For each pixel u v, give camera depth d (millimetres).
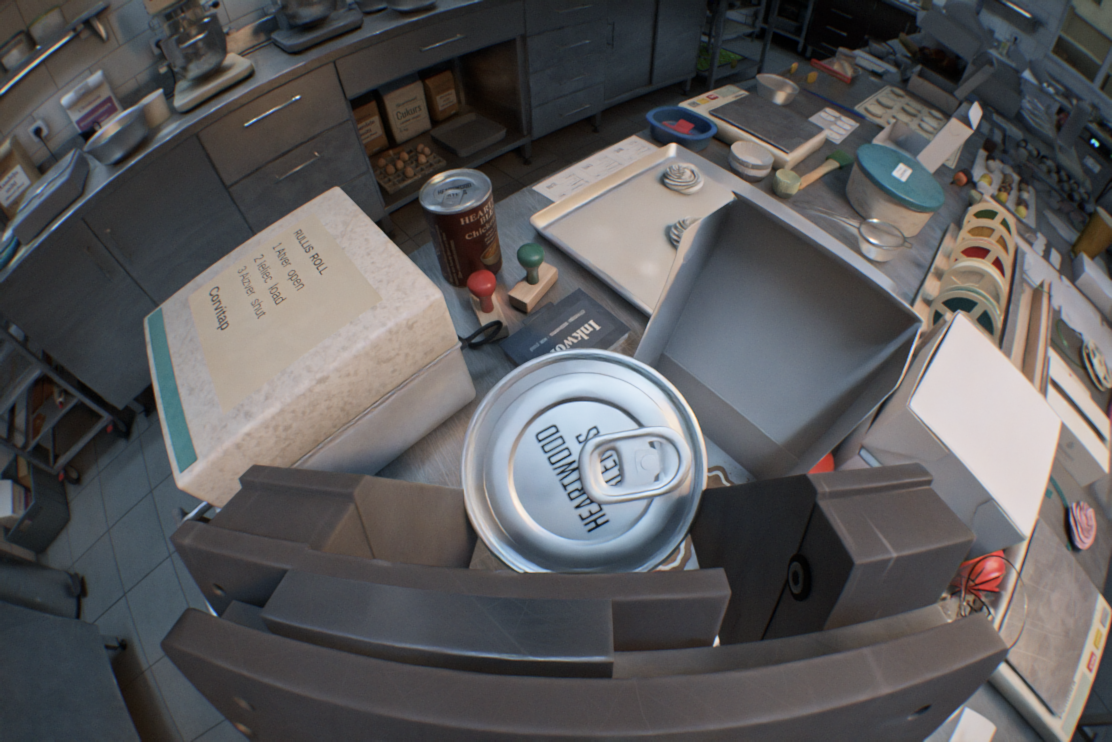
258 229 1360
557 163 2157
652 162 631
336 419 302
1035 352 387
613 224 559
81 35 751
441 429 416
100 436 1379
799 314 270
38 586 807
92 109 916
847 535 53
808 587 60
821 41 2970
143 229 1027
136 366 1254
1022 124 981
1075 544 281
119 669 883
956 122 484
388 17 1261
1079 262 517
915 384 268
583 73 1887
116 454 1336
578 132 2330
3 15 431
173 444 238
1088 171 1643
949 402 257
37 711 400
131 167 868
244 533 53
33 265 762
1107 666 626
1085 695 165
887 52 1052
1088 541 267
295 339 282
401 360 314
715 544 113
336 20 1177
